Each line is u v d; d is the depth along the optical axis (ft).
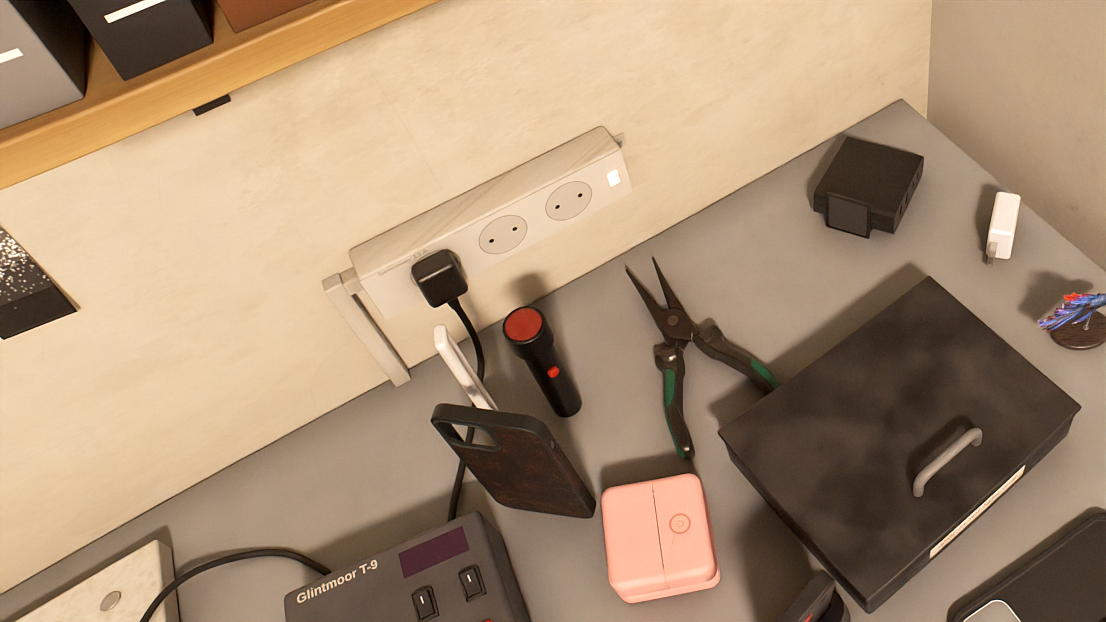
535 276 2.572
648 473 2.219
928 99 3.482
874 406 2.241
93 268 1.633
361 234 2.083
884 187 2.880
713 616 1.941
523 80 2.211
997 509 2.187
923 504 2.040
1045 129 2.968
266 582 1.885
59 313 1.609
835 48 2.971
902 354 2.363
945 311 2.472
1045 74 2.851
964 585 2.030
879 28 3.071
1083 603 1.988
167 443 1.946
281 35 1.099
